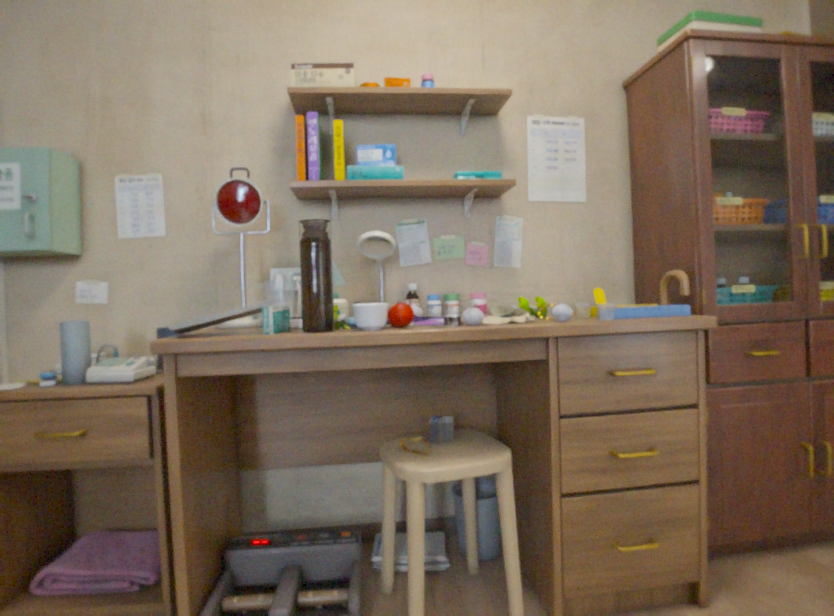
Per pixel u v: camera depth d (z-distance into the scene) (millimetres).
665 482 1180
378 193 1555
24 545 1249
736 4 1781
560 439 1151
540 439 1221
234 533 1447
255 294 1587
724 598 1226
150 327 1549
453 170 1659
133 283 1544
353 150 1622
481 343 1141
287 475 1597
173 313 1558
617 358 1165
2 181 1342
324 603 1193
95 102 1530
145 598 1202
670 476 1181
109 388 1151
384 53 1634
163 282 1554
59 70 1517
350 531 1383
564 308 1171
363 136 1626
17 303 1503
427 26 1650
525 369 1323
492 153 1674
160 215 1551
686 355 1186
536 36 1693
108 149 1535
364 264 1626
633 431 1170
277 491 1593
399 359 1119
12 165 1345
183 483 1070
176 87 1559
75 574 1220
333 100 1495
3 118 1498
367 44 1628
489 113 1654
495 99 1532
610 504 1163
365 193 1547
